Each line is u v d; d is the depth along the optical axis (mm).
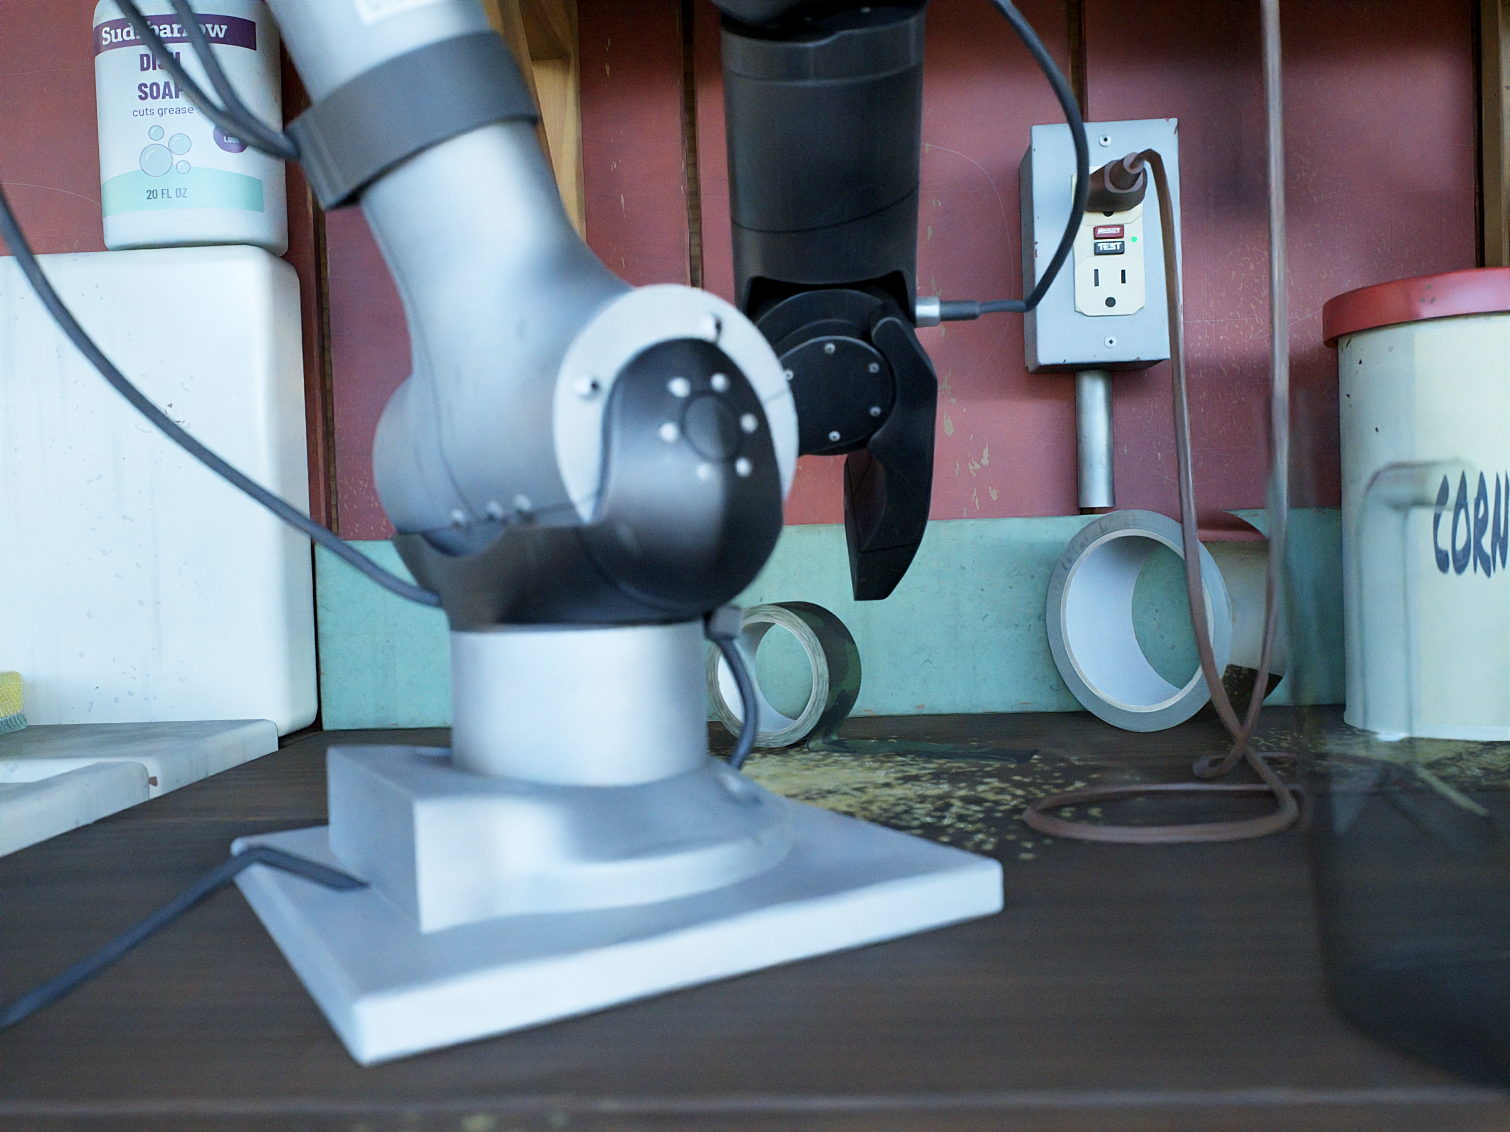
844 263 405
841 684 538
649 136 652
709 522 265
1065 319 593
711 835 284
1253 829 360
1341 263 635
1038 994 244
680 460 262
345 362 664
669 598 271
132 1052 231
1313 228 635
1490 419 502
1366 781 435
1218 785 416
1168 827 358
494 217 281
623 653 290
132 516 609
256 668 608
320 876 285
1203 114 636
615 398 261
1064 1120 192
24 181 671
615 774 290
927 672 630
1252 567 532
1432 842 349
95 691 613
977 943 276
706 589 272
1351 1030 222
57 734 570
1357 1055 211
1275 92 387
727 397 273
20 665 615
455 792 263
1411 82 630
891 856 303
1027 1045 220
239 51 606
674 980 249
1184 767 471
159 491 608
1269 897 303
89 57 667
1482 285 496
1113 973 255
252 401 606
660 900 272
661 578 266
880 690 632
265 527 608
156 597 610
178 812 452
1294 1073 205
